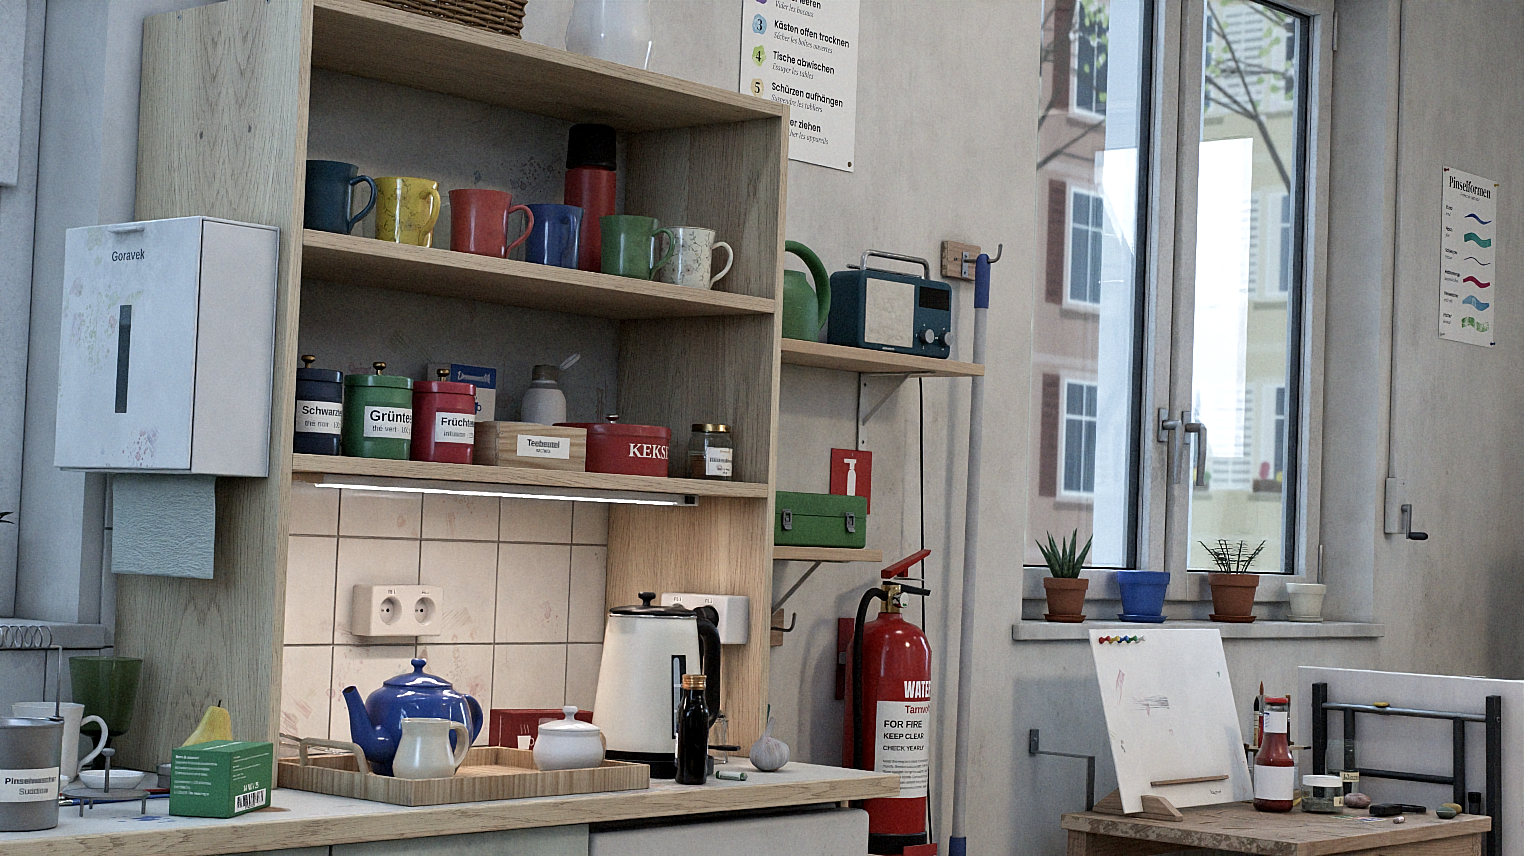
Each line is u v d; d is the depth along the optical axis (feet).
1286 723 15.318
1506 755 15.855
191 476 9.648
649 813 9.928
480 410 11.430
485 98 11.621
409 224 10.211
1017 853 15.126
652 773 10.542
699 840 10.282
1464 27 19.799
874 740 13.400
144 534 9.839
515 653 11.934
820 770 11.219
